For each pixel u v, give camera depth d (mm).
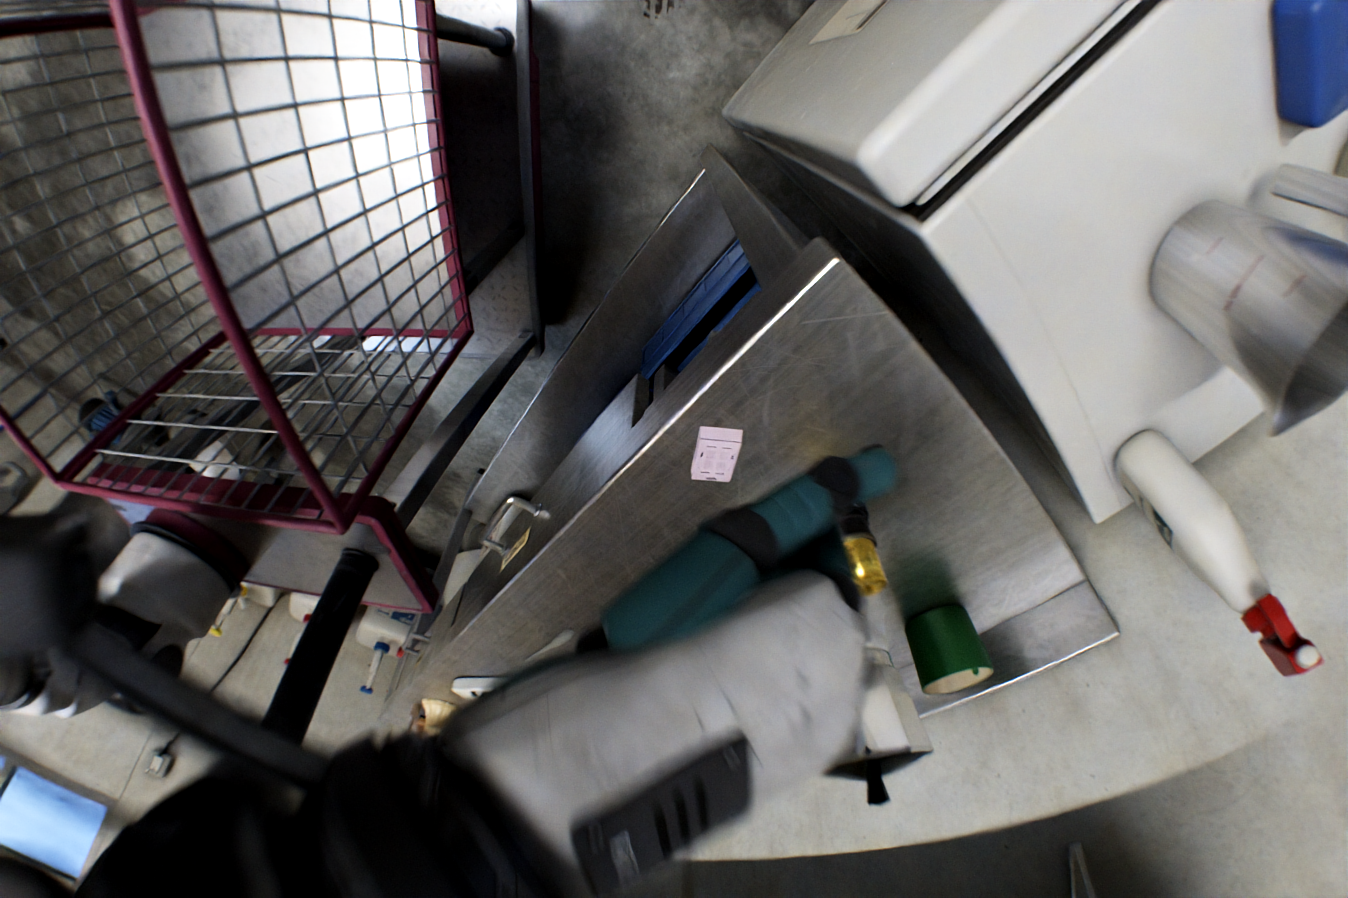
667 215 819
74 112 609
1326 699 201
